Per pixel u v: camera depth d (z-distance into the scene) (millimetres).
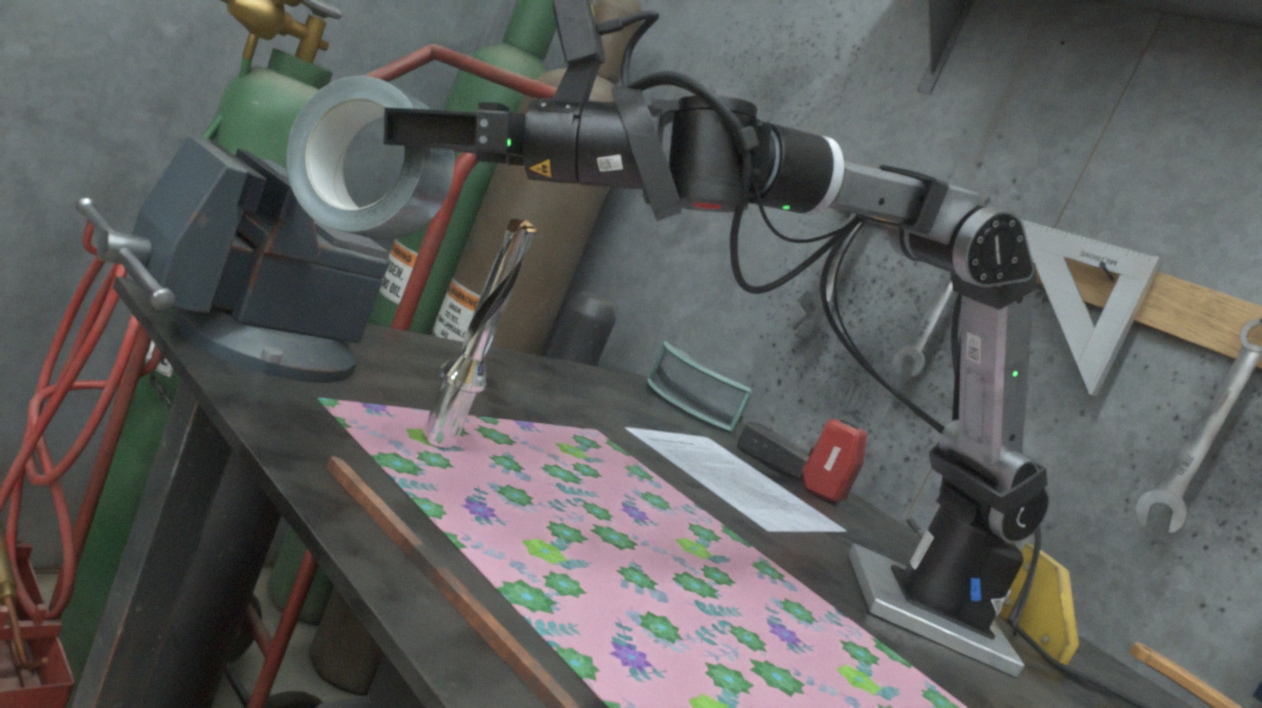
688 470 1064
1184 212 1127
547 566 677
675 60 1744
